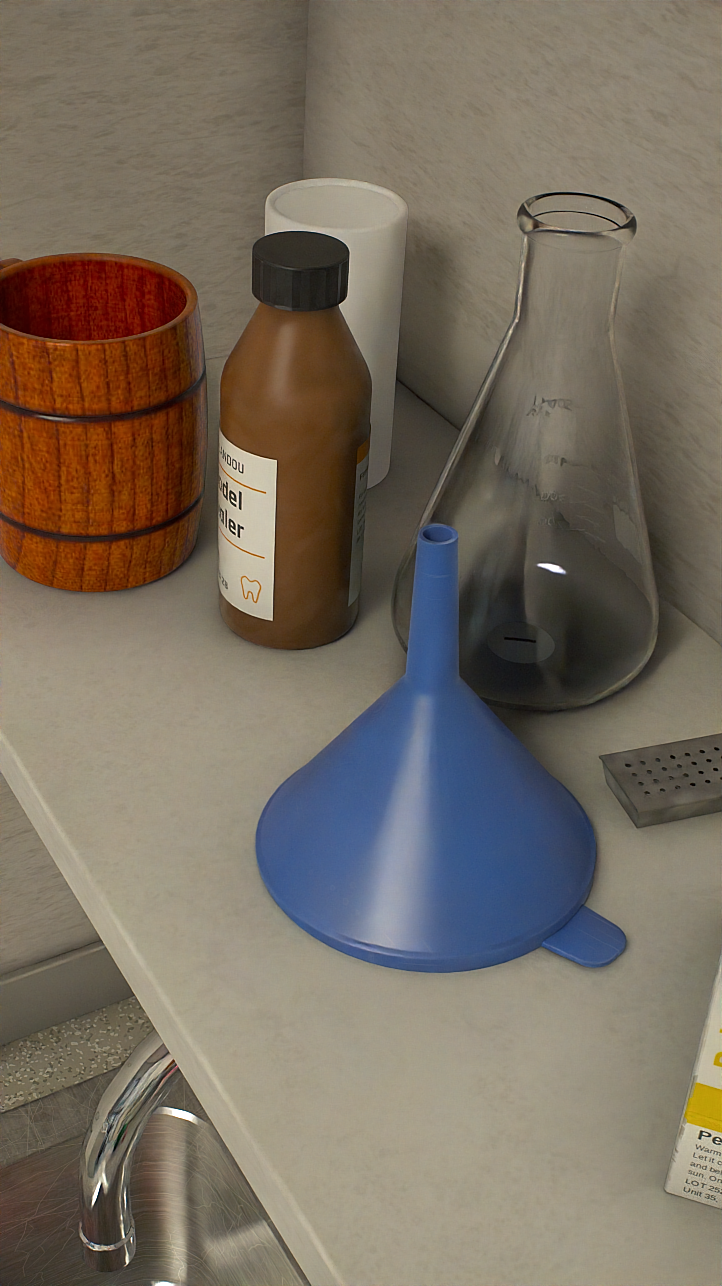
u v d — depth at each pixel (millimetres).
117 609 661
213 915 527
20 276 656
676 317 638
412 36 746
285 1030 490
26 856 1039
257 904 532
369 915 513
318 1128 462
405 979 509
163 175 831
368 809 517
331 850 522
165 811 565
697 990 512
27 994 1092
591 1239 438
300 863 529
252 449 594
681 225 621
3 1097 1073
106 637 645
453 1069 482
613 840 566
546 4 656
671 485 668
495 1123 467
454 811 512
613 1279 428
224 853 550
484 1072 482
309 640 641
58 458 625
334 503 608
